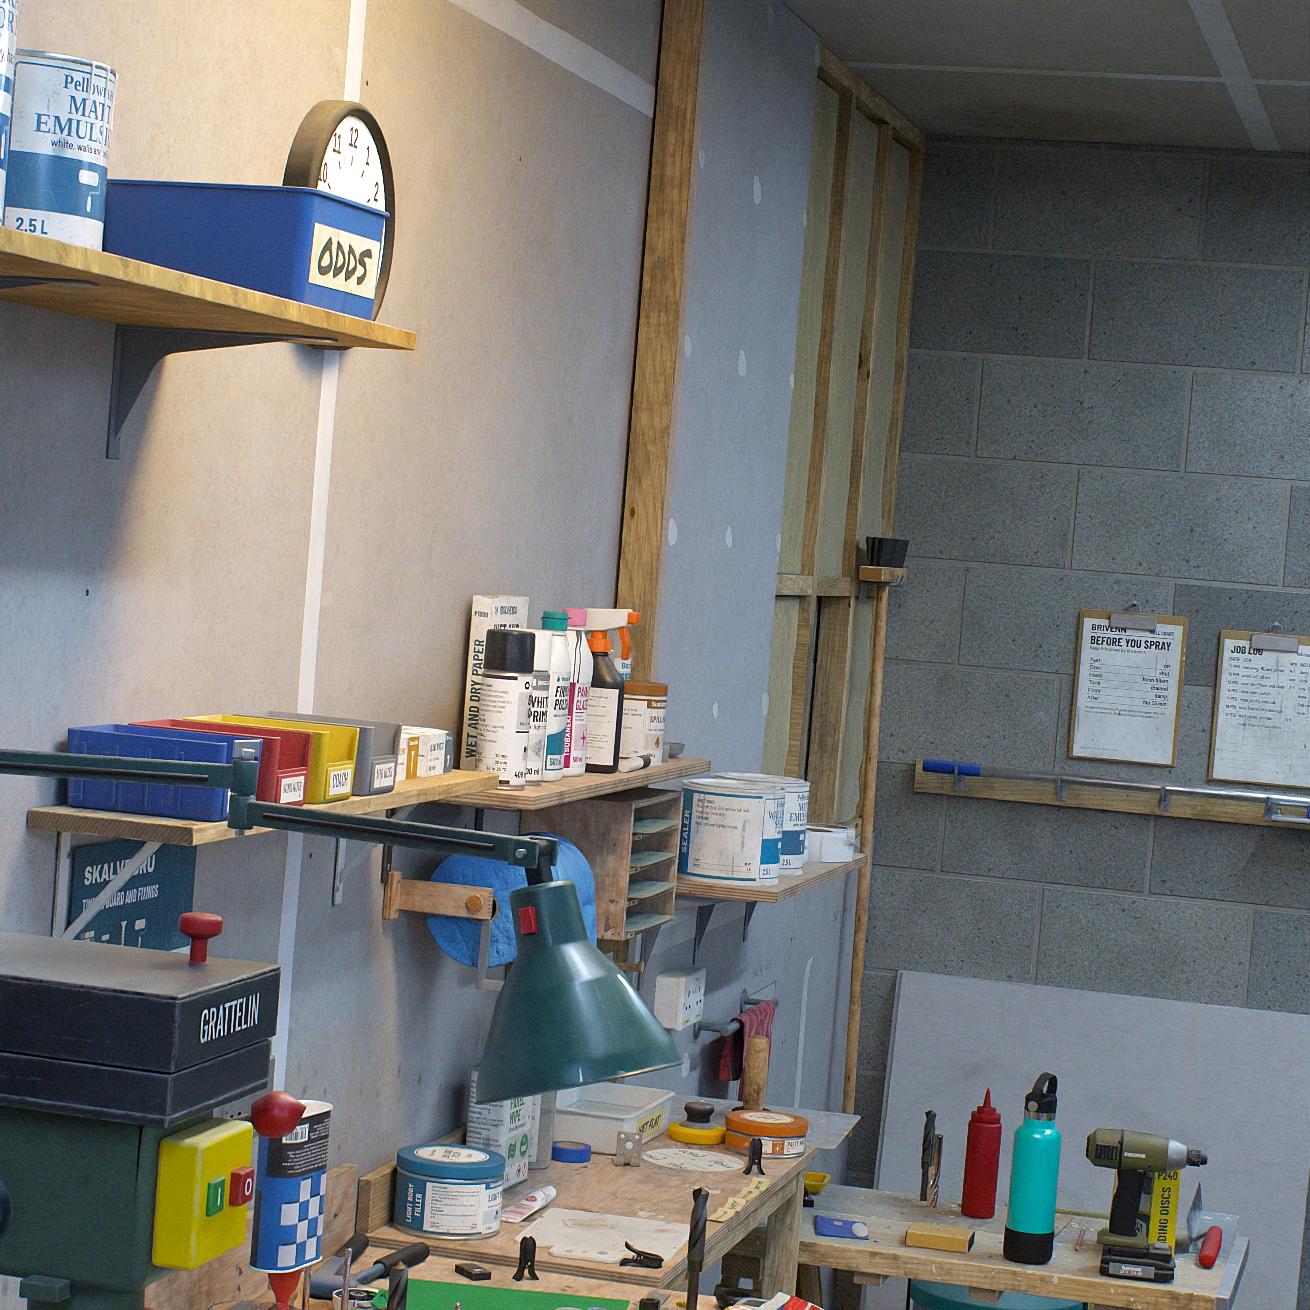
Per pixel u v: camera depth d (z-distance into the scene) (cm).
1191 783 655.0
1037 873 663.7
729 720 528.2
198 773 252.6
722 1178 438.1
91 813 287.4
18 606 282.1
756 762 551.6
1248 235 650.5
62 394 287.0
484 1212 388.3
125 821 284.6
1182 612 655.0
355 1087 382.8
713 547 506.3
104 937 305.5
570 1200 415.6
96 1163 173.9
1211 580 653.6
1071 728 660.4
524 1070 231.6
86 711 298.1
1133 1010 654.4
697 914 516.9
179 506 315.4
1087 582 660.2
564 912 237.5
